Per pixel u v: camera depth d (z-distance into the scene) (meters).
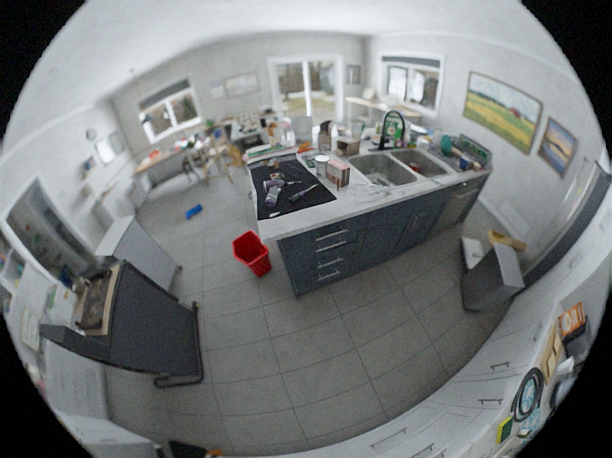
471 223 1.798
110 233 1.020
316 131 4.323
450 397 0.490
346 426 0.698
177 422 0.611
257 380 1.005
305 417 0.785
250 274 1.677
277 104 3.793
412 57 2.047
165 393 0.796
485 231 1.667
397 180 1.215
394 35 1.989
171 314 1.045
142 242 1.224
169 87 2.468
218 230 2.133
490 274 0.891
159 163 2.534
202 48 2.106
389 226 1.118
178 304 1.194
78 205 1.311
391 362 1.003
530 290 0.674
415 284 1.418
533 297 0.539
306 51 2.891
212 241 2.014
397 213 1.024
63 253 1.268
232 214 2.315
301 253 0.996
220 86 2.966
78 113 0.927
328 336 1.229
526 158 0.979
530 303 0.535
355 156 1.230
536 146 0.737
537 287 0.570
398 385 0.859
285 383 0.989
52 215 1.310
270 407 0.848
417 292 1.361
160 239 2.128
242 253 1.721
